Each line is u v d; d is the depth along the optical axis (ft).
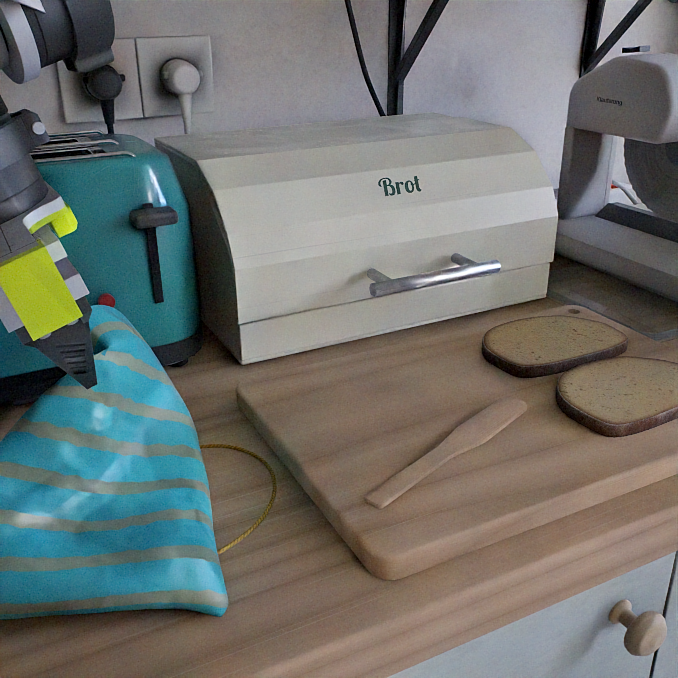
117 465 1.424
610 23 3.509
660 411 1.768
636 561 1.590
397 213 2.255
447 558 1.437
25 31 1.075
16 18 1.061
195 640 1.278
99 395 1.363
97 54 1.213
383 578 1.397
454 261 2.333
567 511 1.555
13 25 1.062
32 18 1.083
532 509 1.503
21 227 1.074
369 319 2.315
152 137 2.761
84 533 1.326
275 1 2.783
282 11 2.808
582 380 1.910
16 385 1.970
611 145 3.144
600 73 2.830
